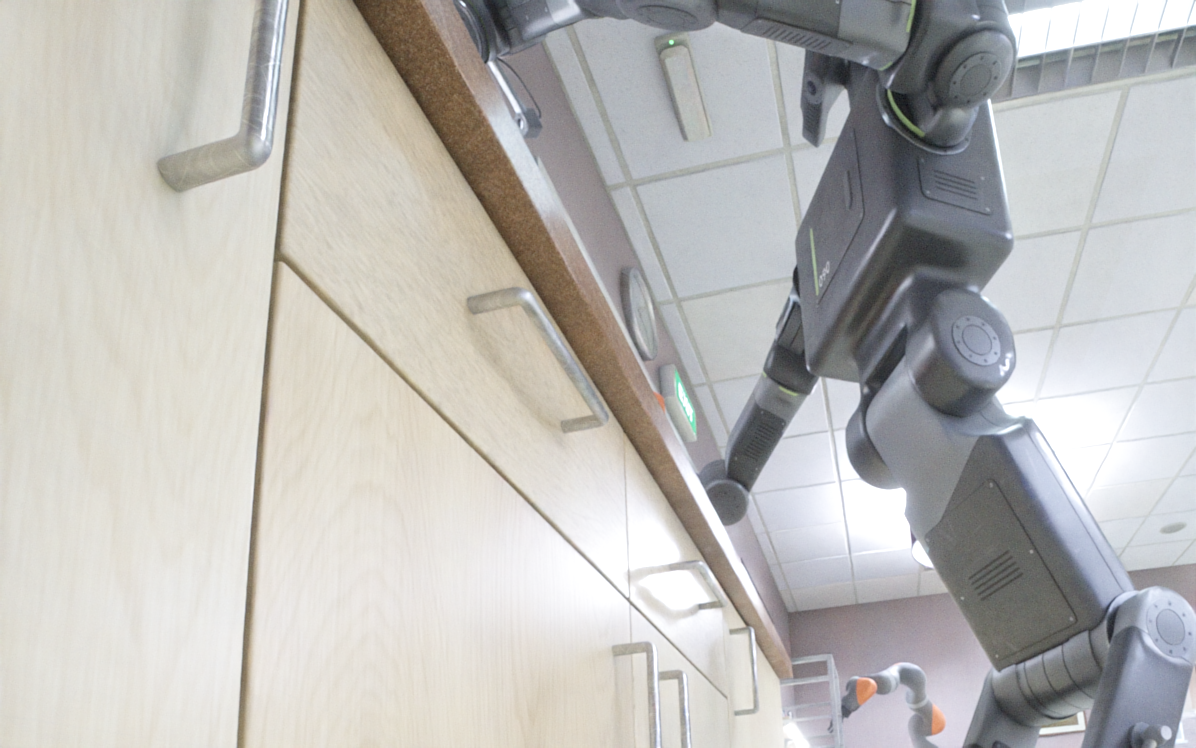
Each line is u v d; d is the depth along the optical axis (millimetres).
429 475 380
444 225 414
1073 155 2683
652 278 3133
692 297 3266
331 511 305
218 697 243
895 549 6075
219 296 256
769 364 1181
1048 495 833
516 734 447
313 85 312
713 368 3737
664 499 842
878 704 7086
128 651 213
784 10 663
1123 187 2830
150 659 220
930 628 7123
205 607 241
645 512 762
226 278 259
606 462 656
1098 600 828
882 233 823
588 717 561
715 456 4374
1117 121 2563
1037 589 871
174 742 226
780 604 6847
